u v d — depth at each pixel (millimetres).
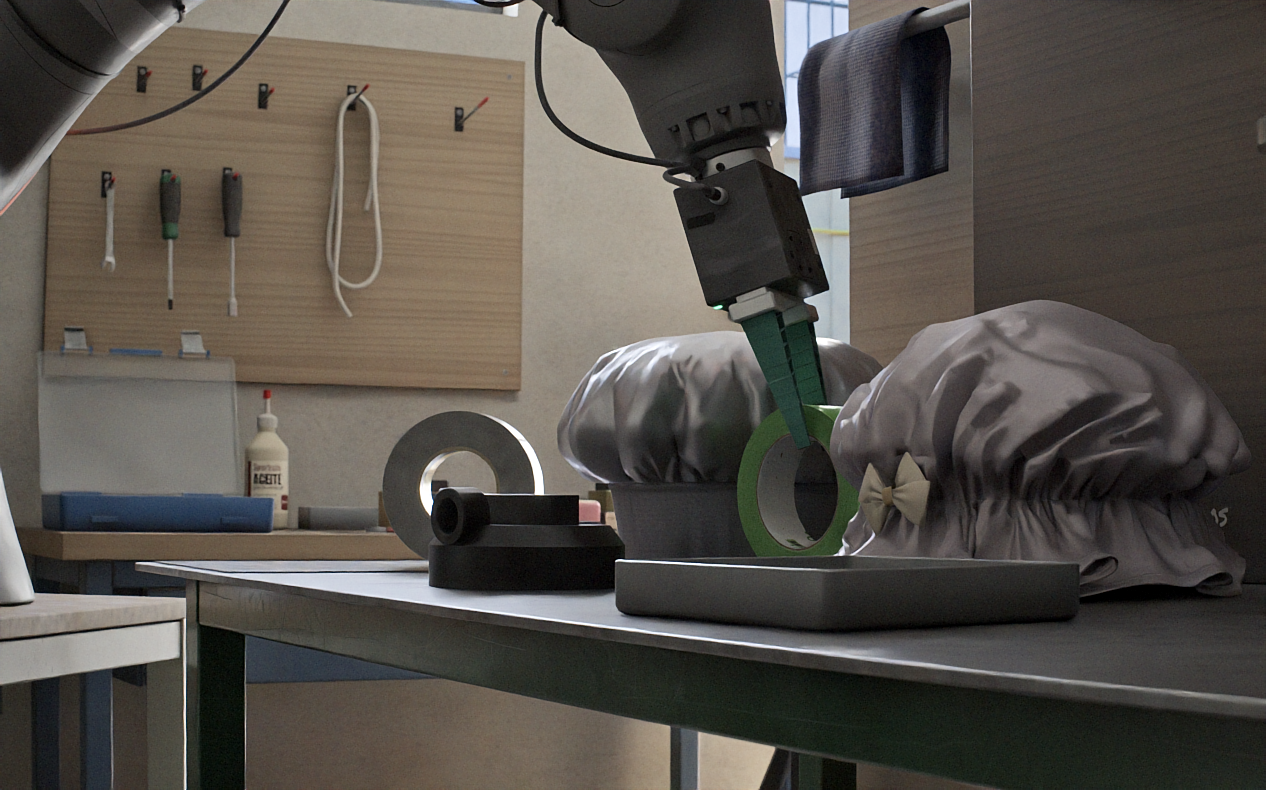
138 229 3240
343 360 3395
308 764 3326
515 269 3560
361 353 3411
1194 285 1310
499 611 987
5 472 3122
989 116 1506
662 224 3727
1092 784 650
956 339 1145
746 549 1568
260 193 3346
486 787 3476
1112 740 643
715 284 1413
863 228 1931
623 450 1543
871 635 823
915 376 1137
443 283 3493
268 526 2904
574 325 3626
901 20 1736
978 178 1515
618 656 937
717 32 1429
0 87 1654
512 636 1039
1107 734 645
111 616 1620
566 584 1220
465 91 3539
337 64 3428
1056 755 666
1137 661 681
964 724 710
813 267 1462
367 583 1285
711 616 908
